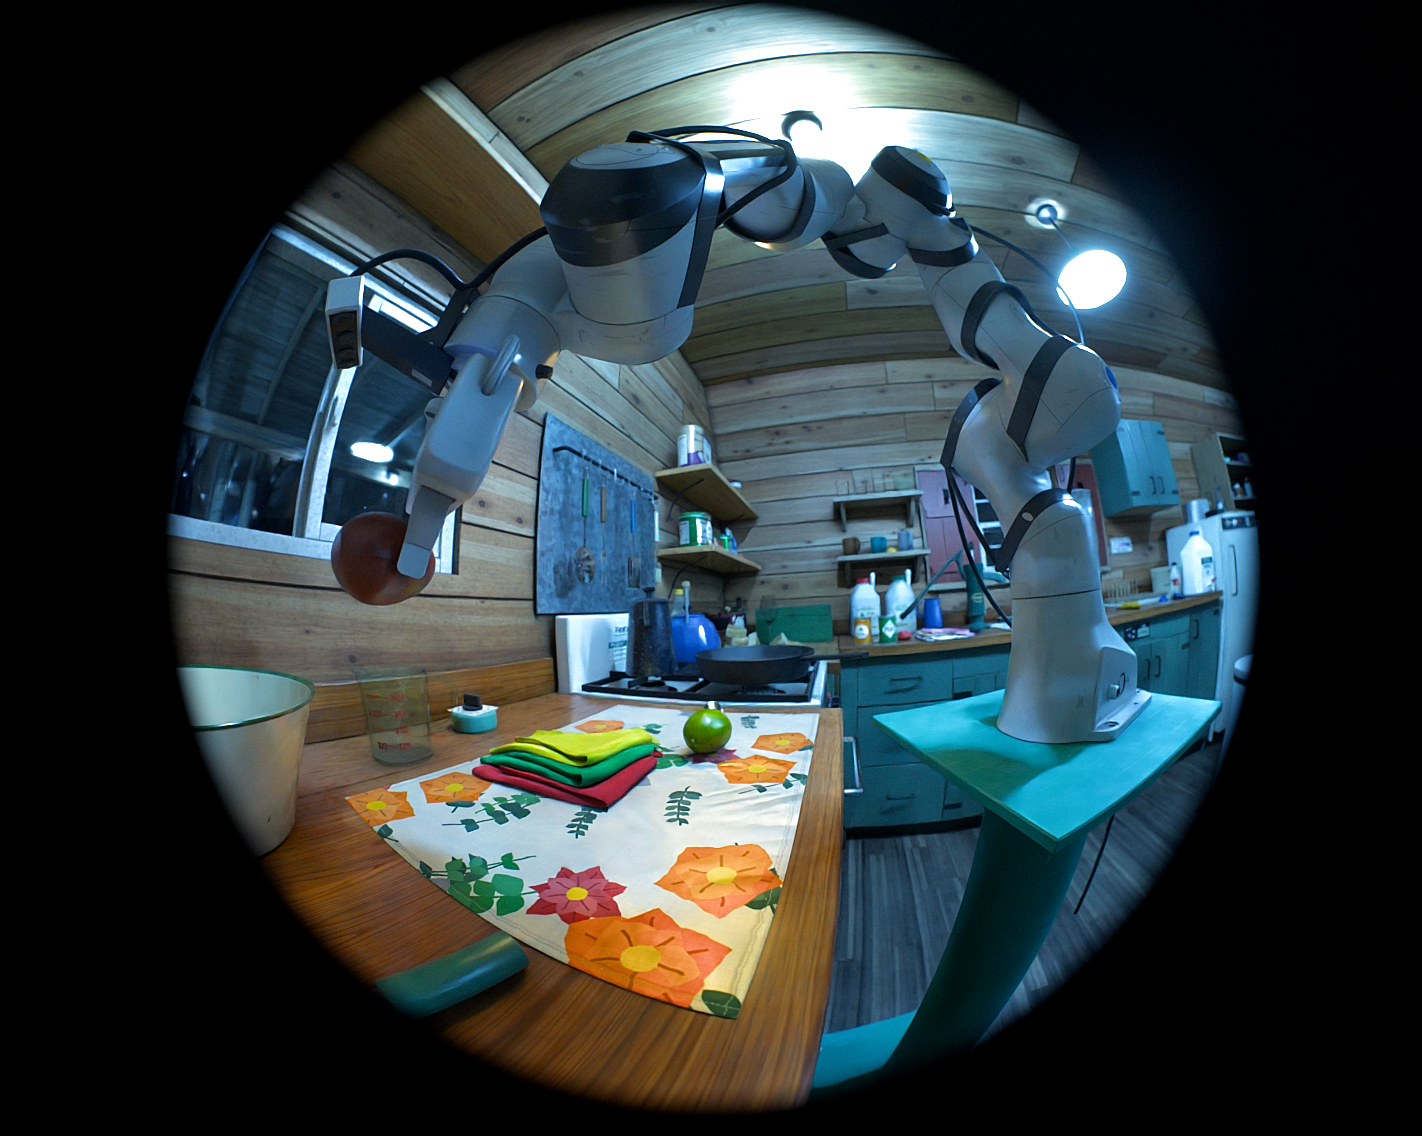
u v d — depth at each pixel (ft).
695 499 5.884
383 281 1.305
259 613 0.804
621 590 3.773
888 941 2.315
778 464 7.255
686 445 4.839
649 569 4.394
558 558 2.890
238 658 0.662
